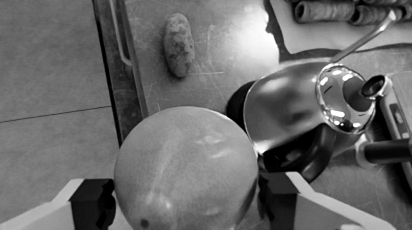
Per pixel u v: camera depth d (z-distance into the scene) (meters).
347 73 0.277
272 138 0.318
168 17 0.412
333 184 0.436
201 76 0.404
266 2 0.492
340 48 0.510
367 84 0.263
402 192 0.484
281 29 0.472
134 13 0.394
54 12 1.205
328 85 0.270
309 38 0.499
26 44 1.129
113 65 1.028
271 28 0.480
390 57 0.577
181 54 0.365
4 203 0.963
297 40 0.486
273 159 0.319
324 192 0.426
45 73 1.124
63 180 1.044
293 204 0.084
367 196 0.453
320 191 0.423
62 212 0.078
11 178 0.989
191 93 0.391
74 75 1.162
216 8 0.449
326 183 0.431
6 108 1.042
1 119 1.027
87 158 1.094
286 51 0.477
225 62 0.426
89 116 1.139
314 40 0.497
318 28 0.521
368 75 0.536
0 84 1.057
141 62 0.377
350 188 0.446
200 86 0.399
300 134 0.289
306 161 0.249
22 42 1.125
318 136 0.260
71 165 1.067
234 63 0.432
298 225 0.084
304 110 0.279
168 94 0.378
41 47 1.146
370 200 0.453
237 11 0.463
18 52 1.110
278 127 0.305
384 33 0.587
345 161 0.457
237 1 0.469
